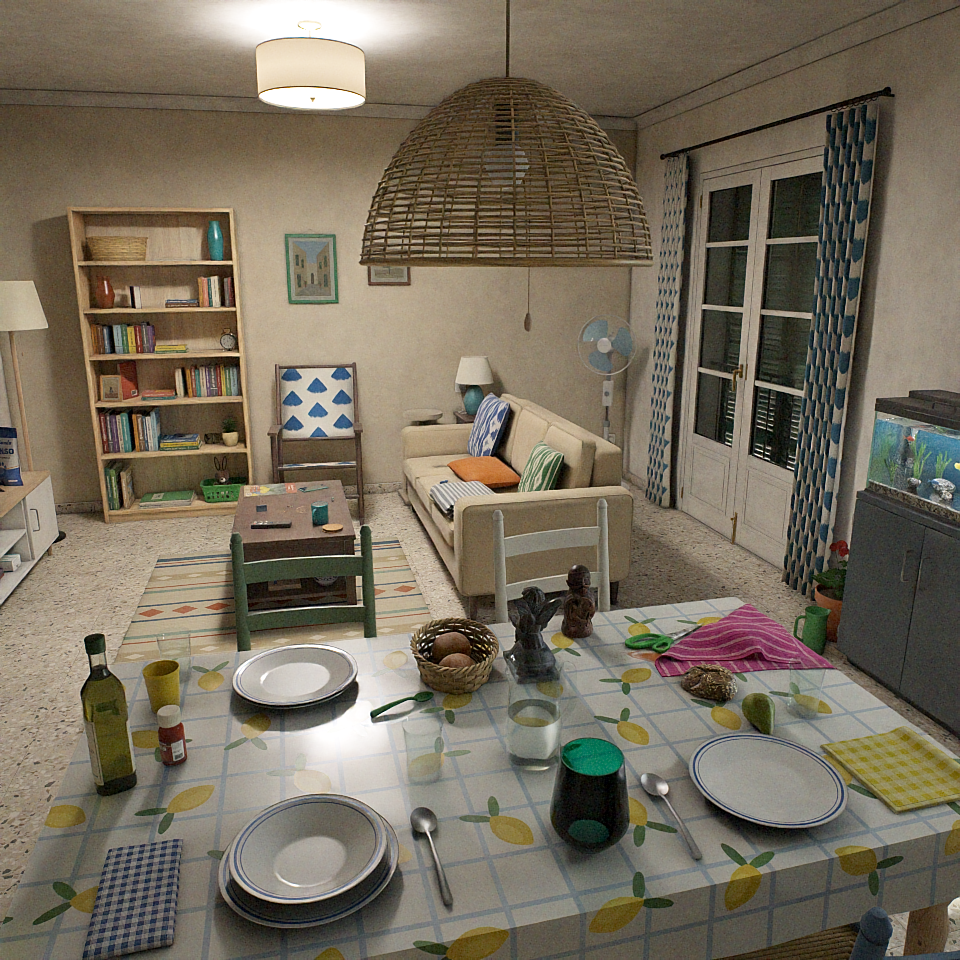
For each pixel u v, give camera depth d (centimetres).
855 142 335.7
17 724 279.7
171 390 510.3
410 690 161.9
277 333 534.0
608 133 556.5
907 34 314.8
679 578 418.7
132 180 488.4
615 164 110.8
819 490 375.7
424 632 176.1
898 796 127.4
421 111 519.5
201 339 520.5
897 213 328.0
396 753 140.5
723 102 450.8
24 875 110.3
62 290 493.9
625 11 325.8
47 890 107.6
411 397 568.6
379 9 324.2
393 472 579.3
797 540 393.0
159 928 100.1
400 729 147.9
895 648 293.6
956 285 301.0
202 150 494.2
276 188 510.9
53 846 116.2
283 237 519.6
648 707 155.6
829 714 152.7
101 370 509.5
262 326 530.4
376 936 101.0
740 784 130.6
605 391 573.7
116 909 103.1
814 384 372.3
